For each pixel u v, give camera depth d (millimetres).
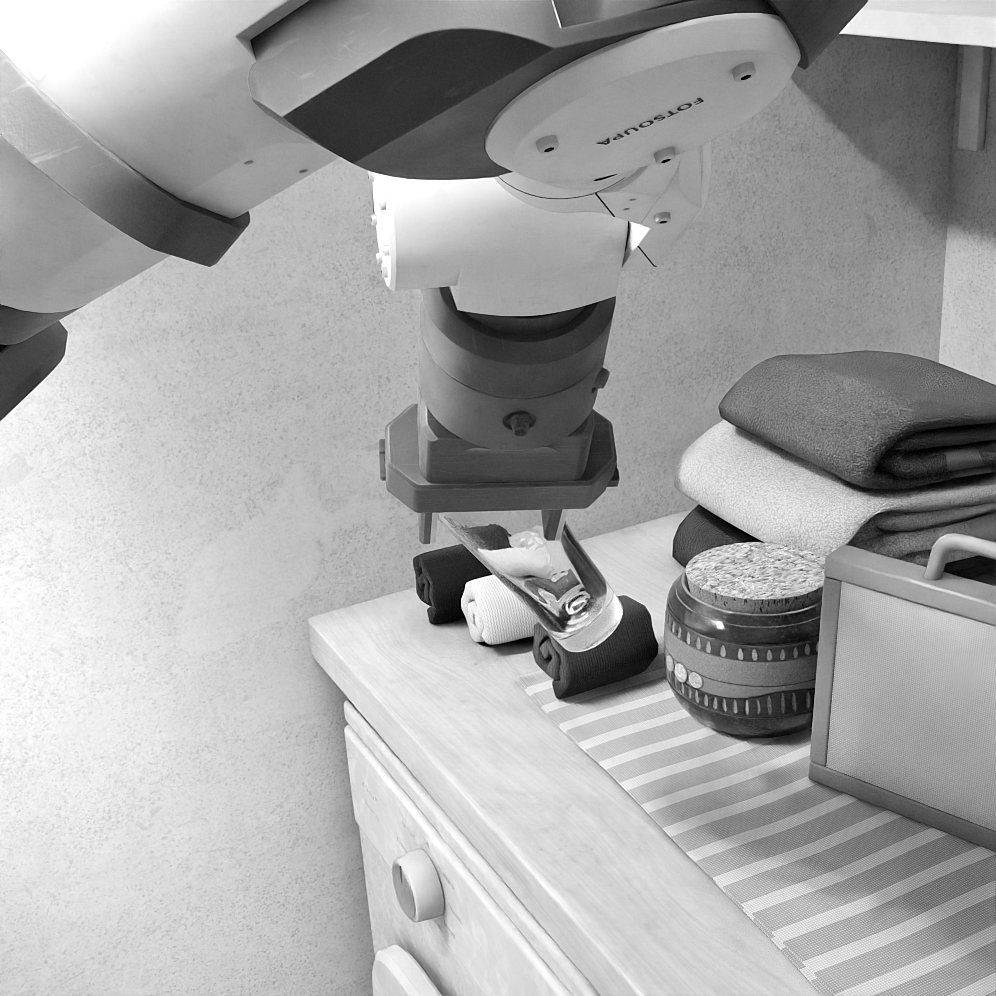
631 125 338
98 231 376
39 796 1131
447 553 1150
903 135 1317
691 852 869
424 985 1135
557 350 626
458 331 627
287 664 1196
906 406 1058
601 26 298
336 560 1186
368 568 1202
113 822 1169
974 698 830
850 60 1262
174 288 1048
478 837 938
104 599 1102
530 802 931
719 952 793
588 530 1297
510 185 512
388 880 1207
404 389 1163
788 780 932
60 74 343
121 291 1031
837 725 899
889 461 1048
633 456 1293
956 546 816
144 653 1132
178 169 354
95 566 1090
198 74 330
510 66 301
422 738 1009
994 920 799
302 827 1257
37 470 1045
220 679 1172
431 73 306
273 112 325
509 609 1098
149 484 1088
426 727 1021
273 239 1071
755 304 1301
